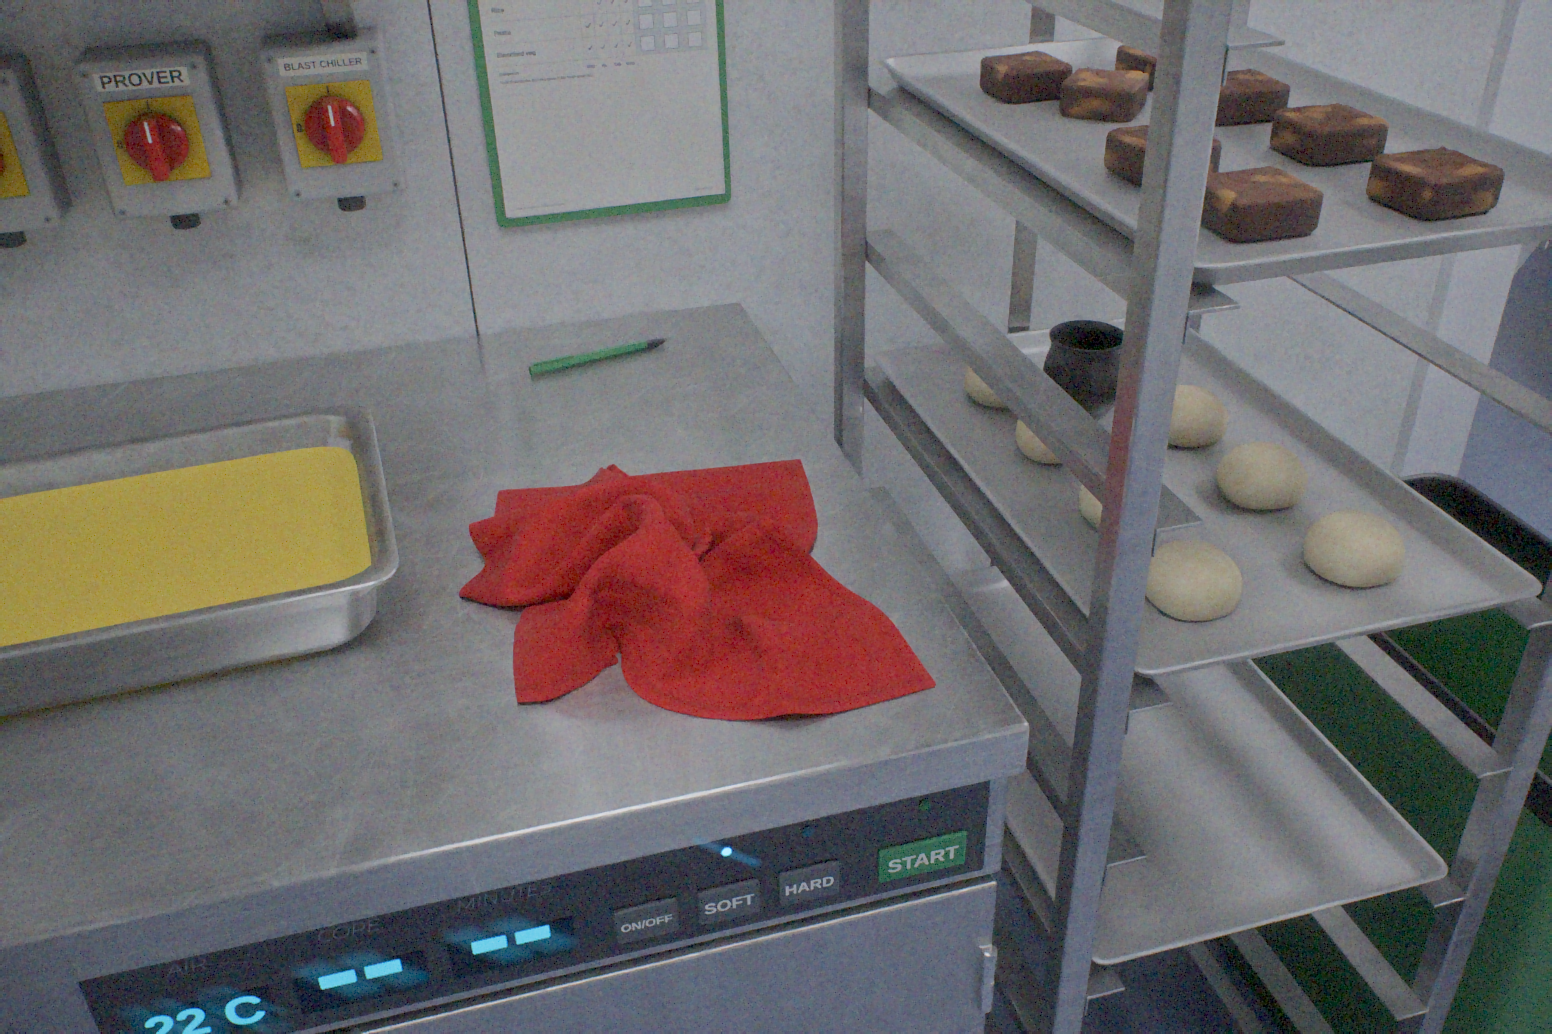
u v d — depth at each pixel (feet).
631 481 3.169
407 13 3.812
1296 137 3.083
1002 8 4.283
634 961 2.777
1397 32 4.720
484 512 3.380
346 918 2.407
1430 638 5.411
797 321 4.638
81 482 3.264
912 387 4.219
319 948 2.500
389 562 2.802
